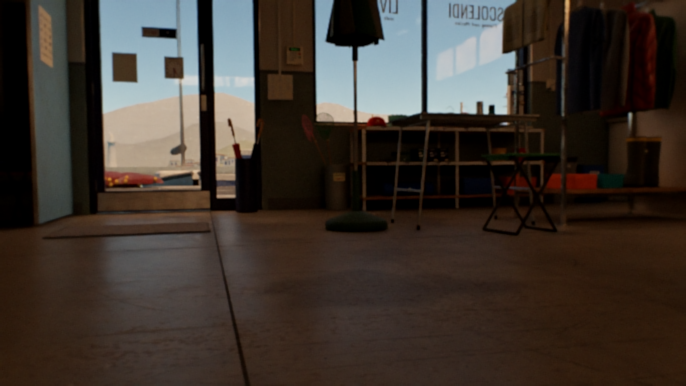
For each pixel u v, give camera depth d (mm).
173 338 1120
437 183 5332
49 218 3770
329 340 1097
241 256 2205
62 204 4129
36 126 3519
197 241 2700
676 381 870
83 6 4480
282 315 1292
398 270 1862
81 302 1441
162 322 1241
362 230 3060
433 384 867
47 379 903
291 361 978
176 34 4726
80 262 2092
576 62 3613
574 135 5764
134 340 1109
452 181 5225
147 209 4714
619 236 2745
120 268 1952
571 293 1493
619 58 3469
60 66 4160
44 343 1095
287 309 1348
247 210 4605
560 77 3785
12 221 3547
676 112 3709
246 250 2373
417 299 1440
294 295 1500
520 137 5587
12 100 4296
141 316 1295
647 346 1042
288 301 1431
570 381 874
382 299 1444
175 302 1431
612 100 3527
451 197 4921
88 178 4527
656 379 879
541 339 1091
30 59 3452
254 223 3622
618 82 3501
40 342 1102
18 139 4320
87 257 2216
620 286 1576
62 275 1827
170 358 999
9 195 4342
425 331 1153
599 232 2926
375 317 1267
